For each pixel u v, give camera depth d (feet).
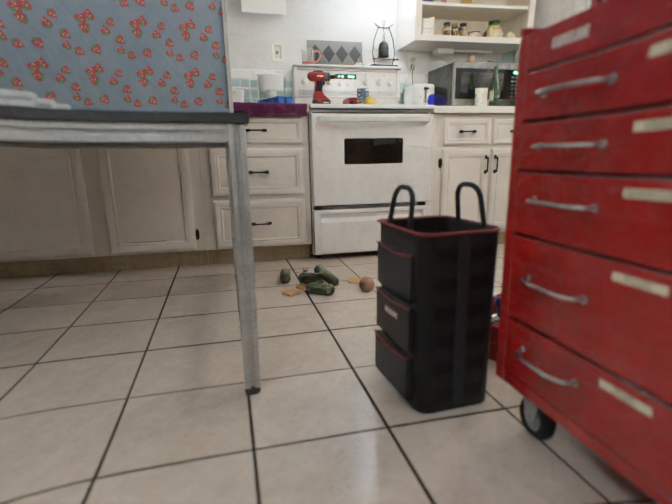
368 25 10.448
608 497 2.909
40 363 4.846
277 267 8.690
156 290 7.331
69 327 5.825
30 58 6.729
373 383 4.280
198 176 8.412
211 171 8.397
